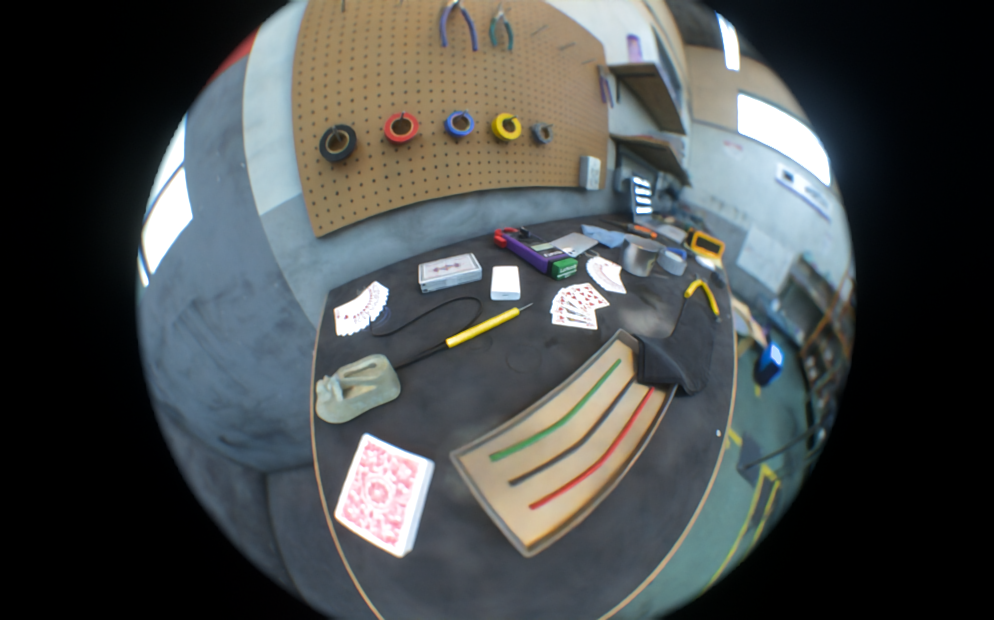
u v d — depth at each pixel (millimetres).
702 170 1425
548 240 453
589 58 255
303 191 191
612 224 614
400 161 277
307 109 107
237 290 158
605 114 434
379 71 136
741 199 1009
